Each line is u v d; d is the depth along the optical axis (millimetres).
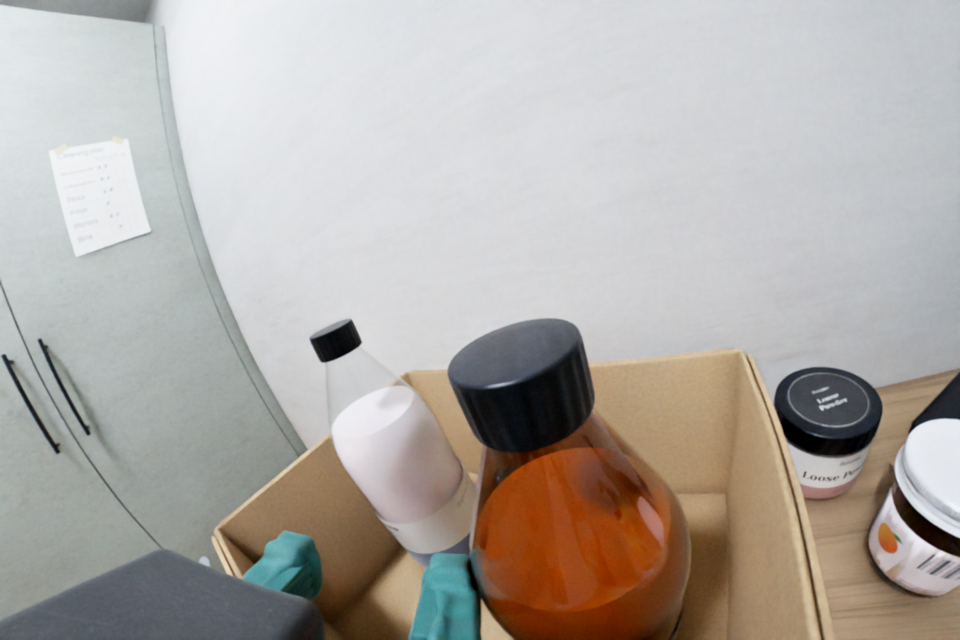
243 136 446
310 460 208
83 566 233
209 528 521
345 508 222
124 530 339
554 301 321
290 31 320
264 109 398
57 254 323
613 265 281
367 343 481
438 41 259
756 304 232
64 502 250
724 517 176
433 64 272
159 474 461
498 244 323
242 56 378
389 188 353
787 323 222
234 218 554
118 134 433
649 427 207
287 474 189
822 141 157
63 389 299
